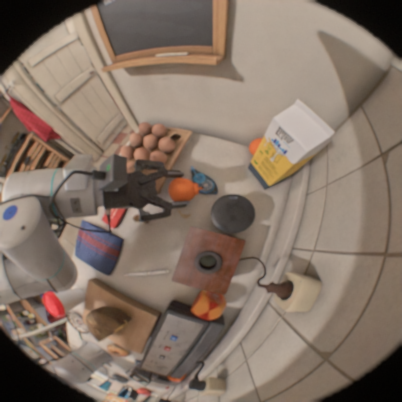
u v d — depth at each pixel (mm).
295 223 316
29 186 120
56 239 154
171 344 235
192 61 174
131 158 392
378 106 94
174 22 91
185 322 258
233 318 321
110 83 286
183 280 261
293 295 162
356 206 158
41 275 108
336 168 234
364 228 129
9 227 64
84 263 358
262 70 194
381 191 111
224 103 329
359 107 150
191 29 113
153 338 241
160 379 193
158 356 216
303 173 350
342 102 174
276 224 390
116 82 296
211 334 249
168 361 211
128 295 337
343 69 99
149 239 383
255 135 416
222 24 92
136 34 115
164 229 390
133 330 270
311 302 150
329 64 107
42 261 108
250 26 90
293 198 364
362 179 154
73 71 484
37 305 705
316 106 224
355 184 170
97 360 170
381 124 101
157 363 204
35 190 127
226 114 369
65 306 211
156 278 355
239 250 275
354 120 174
